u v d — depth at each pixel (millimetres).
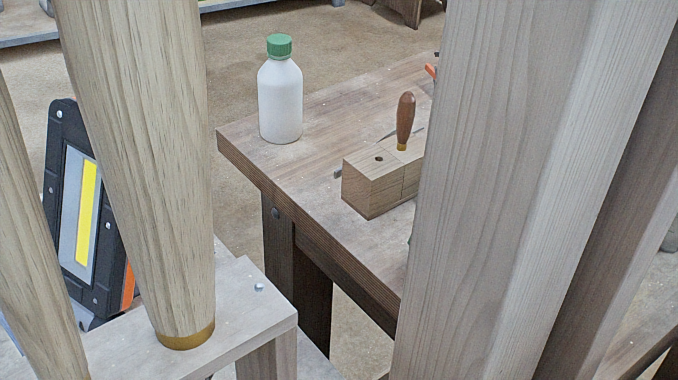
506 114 309
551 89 282
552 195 321
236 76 2621
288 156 802
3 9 2720
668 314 629
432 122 354
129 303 553
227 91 2527
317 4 3206
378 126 863
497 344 393
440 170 364
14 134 225
